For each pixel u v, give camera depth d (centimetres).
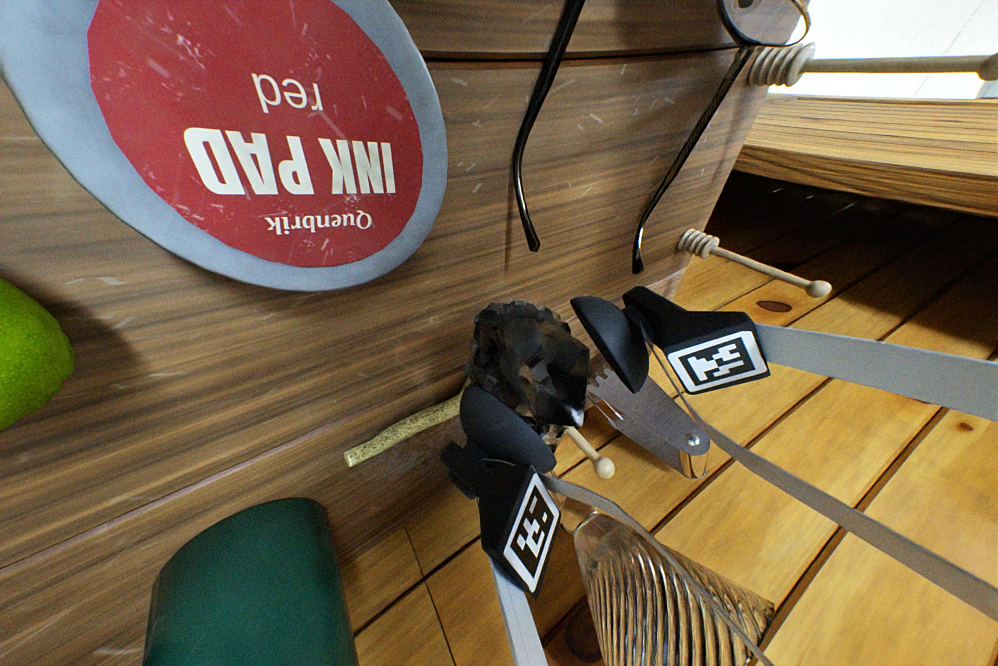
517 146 17.5
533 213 20.8
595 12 16.8
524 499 8.0
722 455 39.8
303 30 9.6
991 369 5.8
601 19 17.1
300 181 11.1
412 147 12.4
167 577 19.0
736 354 8.8
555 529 9.1
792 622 29.4
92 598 18.8
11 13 7.7
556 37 15.9
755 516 35.1
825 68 22.9
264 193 10.8
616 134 21.3
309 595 18.6
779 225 90.1
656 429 28.2
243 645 16.5
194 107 9.3
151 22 8.4
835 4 150.4
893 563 33.1
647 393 29.8
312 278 12.8
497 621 28.2
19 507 14.9
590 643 27.6
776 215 95.1
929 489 38.4
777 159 61.5
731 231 87.5
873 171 53.9
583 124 19.5
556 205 21.5
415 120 12.0
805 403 46.2
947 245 80.8
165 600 18.4
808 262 75.2
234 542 19.4
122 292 12.8
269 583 18.3
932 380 6.6
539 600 29.2
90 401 14.1
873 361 7.1
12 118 10.1
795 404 47.2
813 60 23.3
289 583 18.6
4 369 9.2
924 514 36.5
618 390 30.9
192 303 13.9
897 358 6.7
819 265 74.3
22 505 15.0
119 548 18.1
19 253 11.3
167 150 9.5
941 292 68.6
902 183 52.3
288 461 20.7
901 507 36.8
